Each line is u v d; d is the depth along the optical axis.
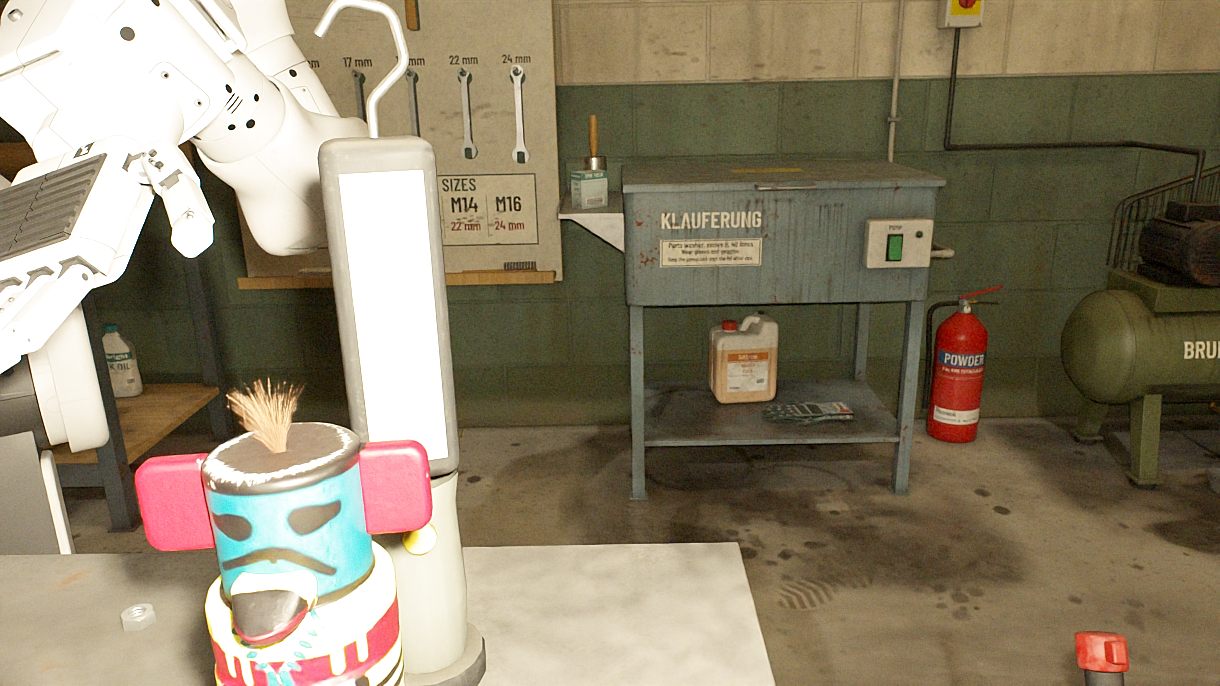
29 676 0.449
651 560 0.546
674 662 0.450
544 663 0.451
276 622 0.253
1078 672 1.671
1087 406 2.648
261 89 0.635
